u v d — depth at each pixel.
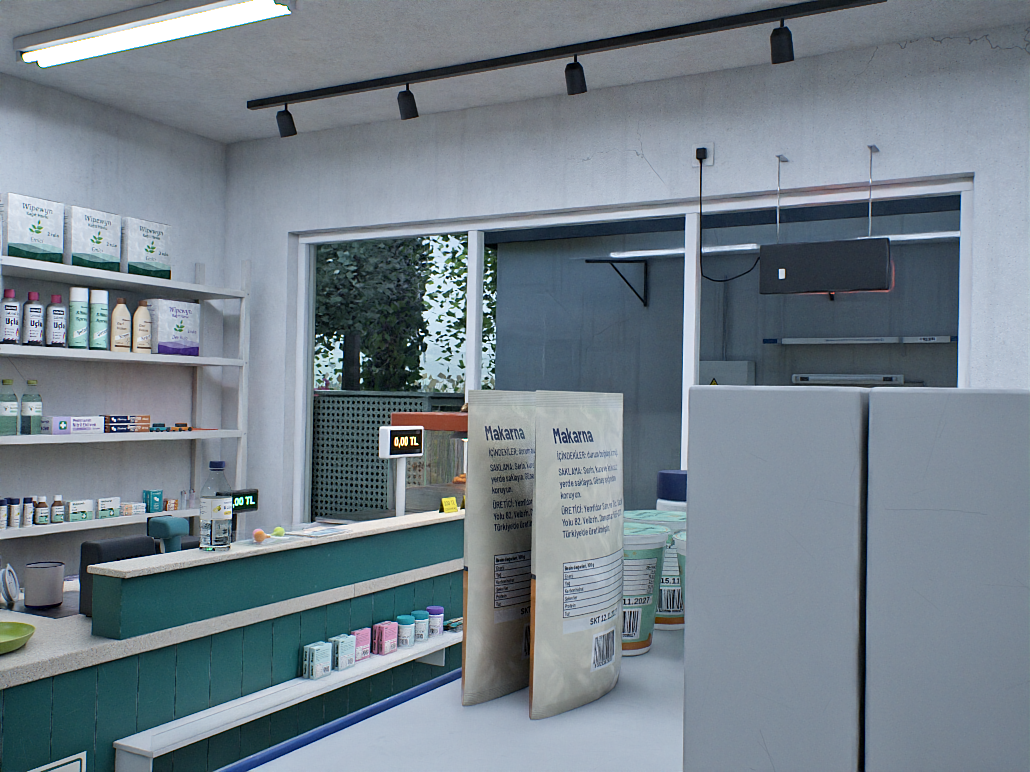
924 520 0.316
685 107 3.673
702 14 3.099
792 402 0.337
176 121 4.441
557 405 0.690
